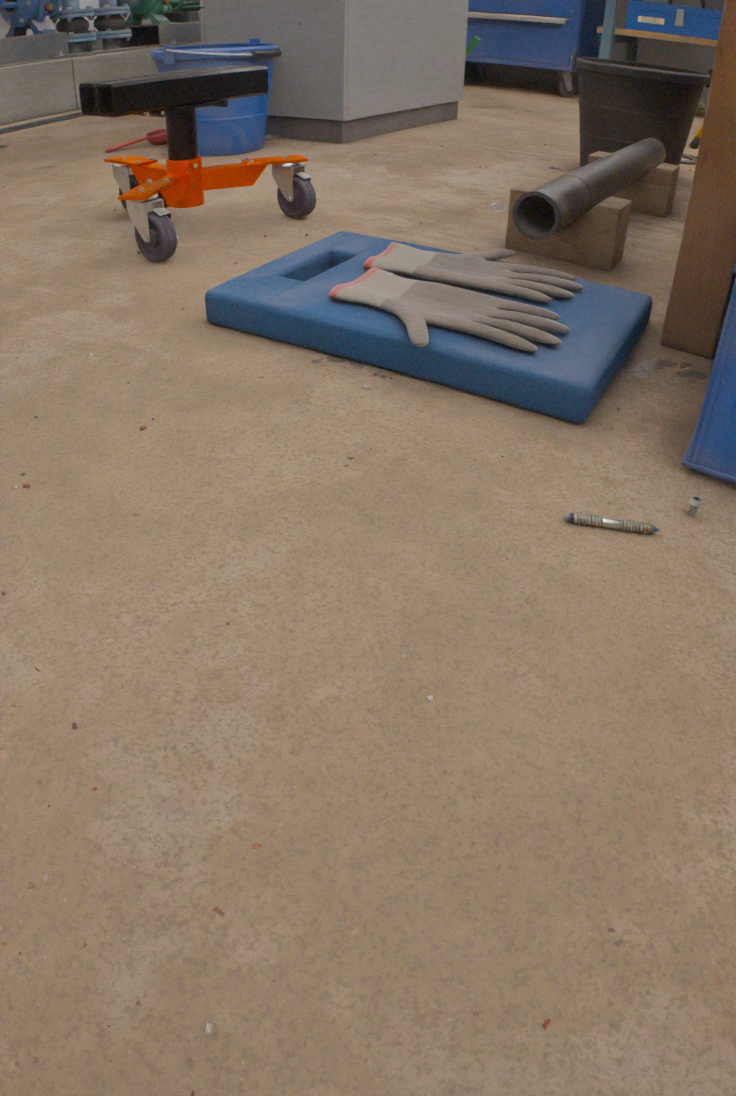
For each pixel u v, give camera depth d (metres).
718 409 0.531
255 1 1.667
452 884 0.303
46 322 0.812
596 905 0.293
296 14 1.633
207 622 0.435
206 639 0.424
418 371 0.686
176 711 0.380
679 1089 0.228
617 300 0.778
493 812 0.333
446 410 0.647
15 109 2.378
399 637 0.428
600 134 1.486
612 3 2.652
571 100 2.968
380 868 0.310
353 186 1.362
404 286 0.764
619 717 0.379
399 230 1.111
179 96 0.968
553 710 0.384
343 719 0.379
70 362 0.724
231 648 0.419
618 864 0.308
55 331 0.790
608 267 0.981
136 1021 0.250
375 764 0.356
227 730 0.371
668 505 0.537
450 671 0.407
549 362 0.641
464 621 0.439
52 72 2.443
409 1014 0.256
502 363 0.640
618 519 0.510
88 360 0.727
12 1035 0.241
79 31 2.652
